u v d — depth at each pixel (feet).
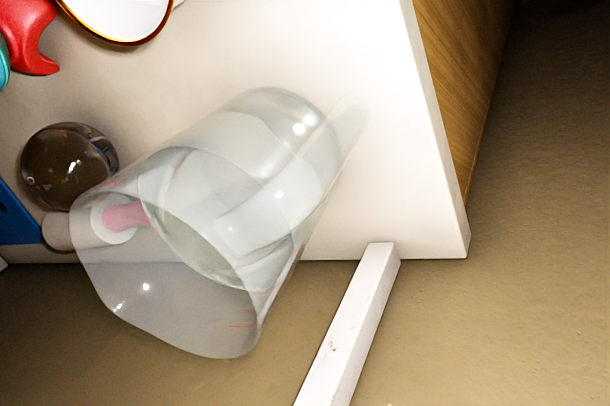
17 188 1.801
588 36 1.953
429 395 0.815
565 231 1.029
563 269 0.940
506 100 1.728
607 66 1.645
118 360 1.268
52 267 2.072
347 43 0.877
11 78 1.396
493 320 0.899
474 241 1.119
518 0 2.913
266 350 1.074
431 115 0.912
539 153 1.337
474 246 1.103
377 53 0.864
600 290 0.863
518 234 1.080
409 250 1.121
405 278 1.101
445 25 1.219
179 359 1.170
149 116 1.234
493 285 0.976
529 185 1.225
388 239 1.129
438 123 0.952
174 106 1.172
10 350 1.557
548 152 1.323
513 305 0.911
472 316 0.927
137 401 1.096
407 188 1.015
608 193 1.081
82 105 1.327
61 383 1.279
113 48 1.144
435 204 1.009
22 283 2.046
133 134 1.306
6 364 1.487
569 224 1.043
